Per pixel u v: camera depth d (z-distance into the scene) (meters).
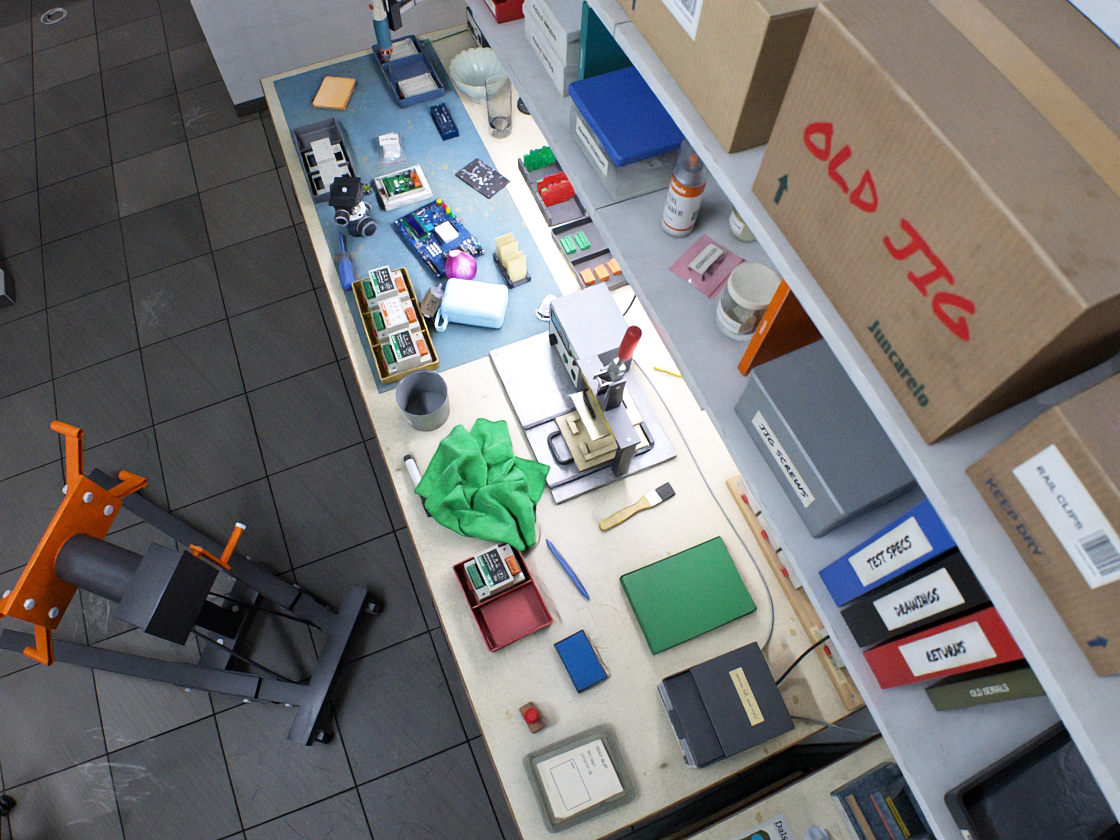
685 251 1.134
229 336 2.591
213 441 2.407
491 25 1.375
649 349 1.542
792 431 0.878
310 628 2.143
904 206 0.545
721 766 1.184
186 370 2.526
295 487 2.341
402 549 2.256
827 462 0.860
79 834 1.864
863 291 0.630
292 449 2.399
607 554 1.346
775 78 0.688
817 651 1.261
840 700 1.232
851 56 0.538
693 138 0.788
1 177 2.941
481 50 1.828
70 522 1.391
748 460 0.979
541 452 1.419
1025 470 0.539
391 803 1.935
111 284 2.689
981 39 0.535
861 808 1.147
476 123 1.834
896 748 0.817
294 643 2.122
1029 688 0.660
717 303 1.091
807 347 0.931
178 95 3.157
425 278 1.613
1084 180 0.470
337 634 1.994
